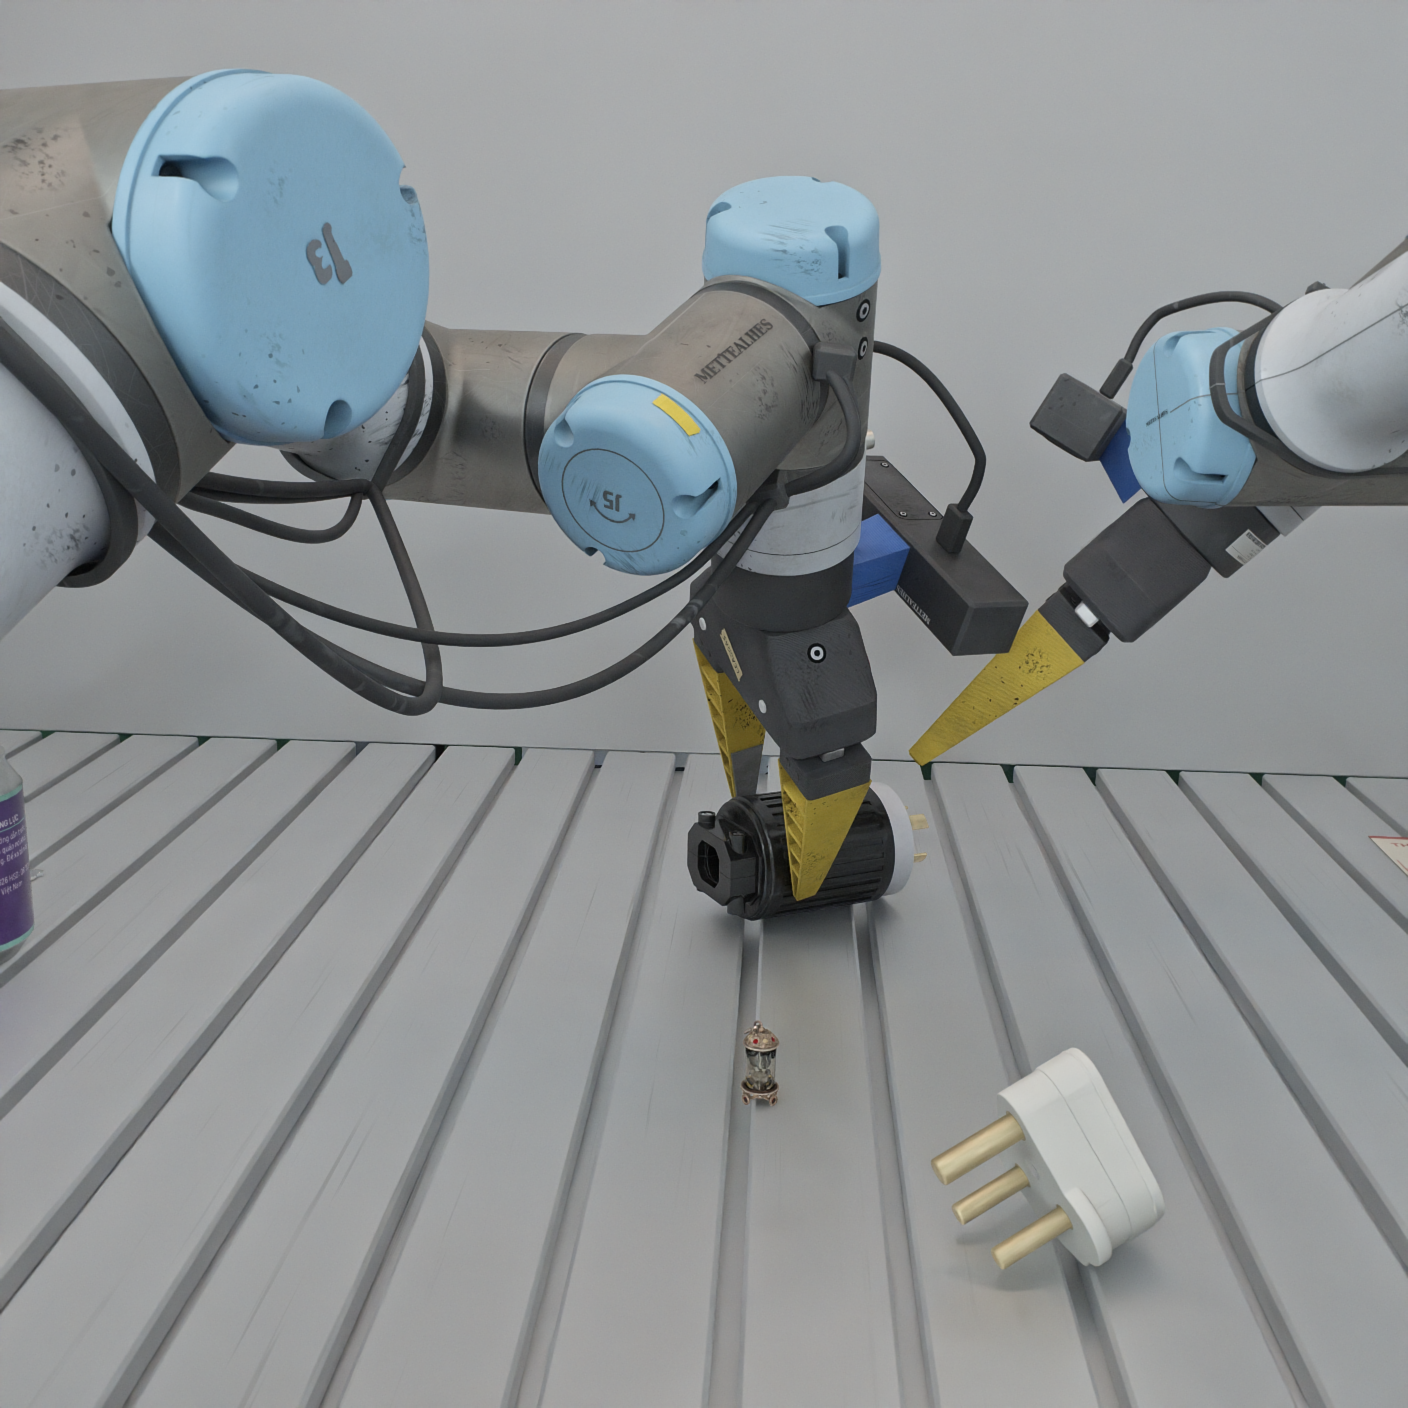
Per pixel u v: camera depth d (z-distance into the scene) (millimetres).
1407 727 1029
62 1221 521
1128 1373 446
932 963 725
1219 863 867
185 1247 496
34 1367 439
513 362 534
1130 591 667
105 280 301
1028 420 996
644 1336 458
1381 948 754
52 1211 515
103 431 295
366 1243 500
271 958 731
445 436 542
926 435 1001
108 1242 497
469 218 985
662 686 1049
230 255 306
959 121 956
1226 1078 621
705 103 962
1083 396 653
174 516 310
